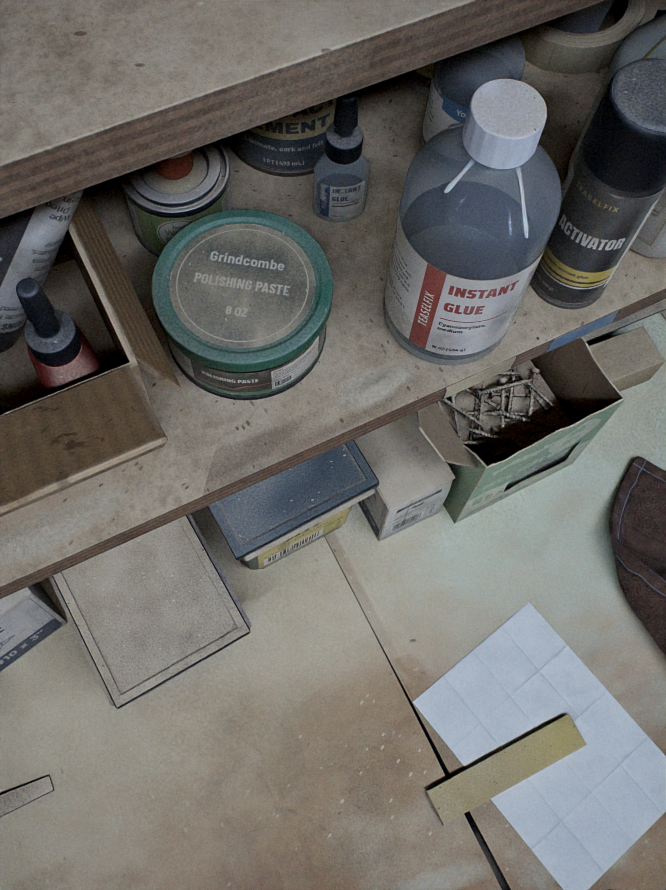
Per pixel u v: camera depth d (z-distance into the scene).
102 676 0.612
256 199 0.565
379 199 0.569
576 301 0.534
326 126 0.541
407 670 0.690
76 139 0.222
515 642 0.701
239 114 0.242
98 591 0.636
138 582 0.640
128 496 0.485
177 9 0.240
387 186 0.573
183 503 0.485
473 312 0.464
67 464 0.346
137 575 0.642
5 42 0.233
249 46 0.236
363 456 0.635
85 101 0.227
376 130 0.591
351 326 0.532
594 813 0.655
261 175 0.573
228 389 0.499
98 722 0.667
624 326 0.795
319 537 0.710
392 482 0.660
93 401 0.381
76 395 0.388
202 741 0.665
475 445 0.711
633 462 0.756
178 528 0.657
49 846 0.633
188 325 0.472
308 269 0.488
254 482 0.507
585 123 0.548
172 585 0.640
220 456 0.497
